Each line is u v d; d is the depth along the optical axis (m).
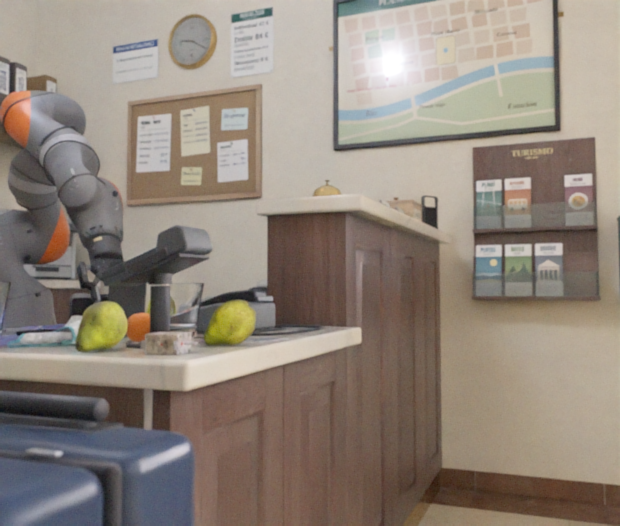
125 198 3.251
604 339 2.410
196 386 0.796
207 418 0.889
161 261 0.949
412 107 2.716
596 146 2.452
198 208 3.090
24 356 0.873
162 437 0.522
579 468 2.421
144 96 3.238
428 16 2.709
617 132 2.427
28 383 0.892
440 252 2.652
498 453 2.531
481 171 2.593
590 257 2.382
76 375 0.837
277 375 1.108
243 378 0.991
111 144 3.300
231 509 0.949
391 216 1.685
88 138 3.357
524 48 2.559
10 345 0.967
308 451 1.239
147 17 3.254
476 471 2.552
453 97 2.654
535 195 2.512
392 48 2.761
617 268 2.405
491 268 2.497
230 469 0.949
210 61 3.104
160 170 3.163
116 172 3.280
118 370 0.813
